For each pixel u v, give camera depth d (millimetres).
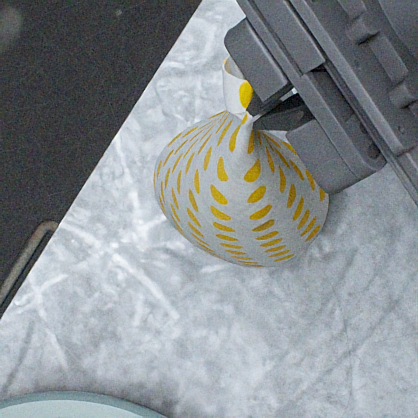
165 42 1626
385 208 726
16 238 1612
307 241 607
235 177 434
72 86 1622
